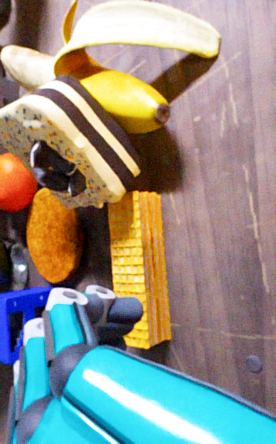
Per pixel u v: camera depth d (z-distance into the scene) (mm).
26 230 329
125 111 194
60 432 53
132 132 207
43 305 287
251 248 183
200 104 202
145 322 203
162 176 221
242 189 186
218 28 193
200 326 205
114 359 54
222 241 194
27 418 59
